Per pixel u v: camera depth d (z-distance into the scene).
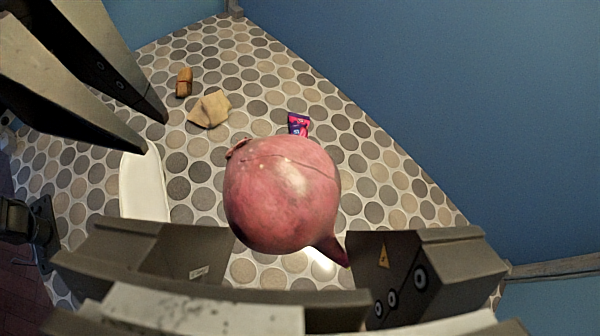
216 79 0.617
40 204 0.372
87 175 0.439
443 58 0.390
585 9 0.152
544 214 0.364
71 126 0.096
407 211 0.551
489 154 0.423
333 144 0.592
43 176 0.407
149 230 0.056
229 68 0.643
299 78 0.669
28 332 0.671
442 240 0.058
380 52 0.495
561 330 0.260
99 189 0.434
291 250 0.119
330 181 0.118
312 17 0.567
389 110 0.585
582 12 0.158
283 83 0.650
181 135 0.529
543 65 0.246
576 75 0.209
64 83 0.069
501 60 0.302
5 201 0.238
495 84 0.336
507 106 0.338
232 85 0.617
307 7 0.554
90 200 0.419
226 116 0.556
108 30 0.083
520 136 0.344
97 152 0.467
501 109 0.351
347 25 0.510
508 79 0.310
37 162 0.415
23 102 0.070
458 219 0.569
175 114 0.549
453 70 0.389
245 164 0.115
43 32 0.075
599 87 0.185
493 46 0.299
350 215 0.521
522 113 0.319
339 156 0.580
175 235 0.067
